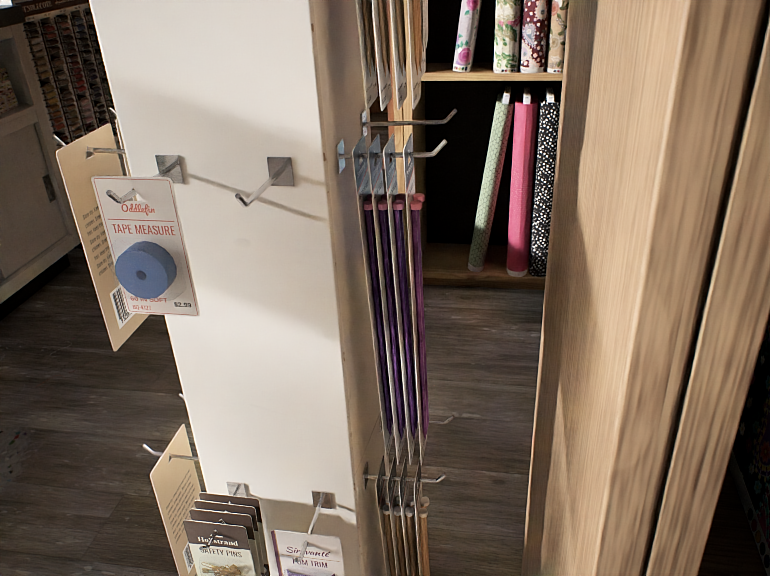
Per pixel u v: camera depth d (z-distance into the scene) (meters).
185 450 0.807
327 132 0.517
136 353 2.031
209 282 0.594
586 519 0.417
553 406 0.713
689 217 0.272
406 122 0.627
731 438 0.323
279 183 0.533
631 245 0.312
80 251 2.681
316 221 0.546
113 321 0.644
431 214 2.485
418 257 0.580
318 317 0.593
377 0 0.482
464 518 1.433
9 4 2.169
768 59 0.240
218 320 0.614
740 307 0.289
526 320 2.104
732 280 0.283
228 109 0.512
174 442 0.779
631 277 0.308
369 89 0.520
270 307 0.596
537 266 2.204
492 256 2.395
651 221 0.276
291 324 0.602
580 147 0.567
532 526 0.983
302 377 0.630
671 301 0.292
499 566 1.326
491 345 1.992
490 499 1.476
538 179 2.092
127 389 1.877
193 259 0.585
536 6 1.832
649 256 0.283
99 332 2.144
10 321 2.226
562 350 0.640
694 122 0.254
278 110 0.506
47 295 2.373
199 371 0.648
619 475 0.344
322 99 0.499
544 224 2.142
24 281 2.249
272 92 0.500
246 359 0.631
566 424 0.568
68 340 2.110
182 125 0.525
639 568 0.374
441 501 1.477
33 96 2.246
